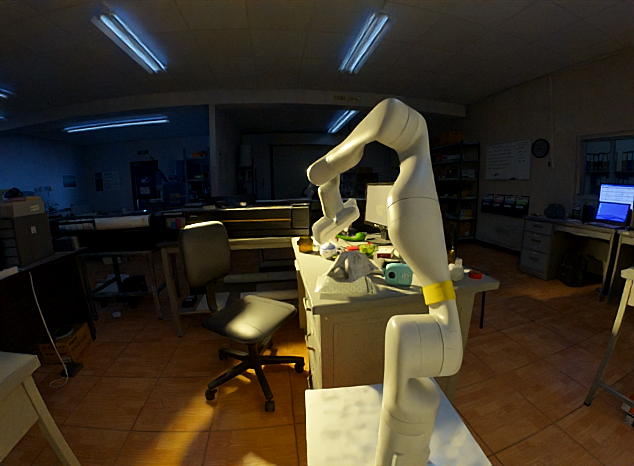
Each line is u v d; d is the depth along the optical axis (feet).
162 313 6.577
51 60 6.483
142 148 21.746
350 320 2.537
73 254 4.416
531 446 2.624
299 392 4.162
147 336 5.672
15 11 3.745
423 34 7.511
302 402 3.931
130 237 6.194
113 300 7.557
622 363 3.635
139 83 10.098
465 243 15.110
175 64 8.942
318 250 4.374
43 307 3.779
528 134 10.639
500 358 4.634
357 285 2.858
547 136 9.645
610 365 3.692
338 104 13.396
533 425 2.949
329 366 2.597
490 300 7.314
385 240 4.952
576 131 8.256
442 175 15.916
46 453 2.257
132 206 22.489
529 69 8.921
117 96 11.073
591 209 7.009
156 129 18.734
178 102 11.880
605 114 6.954
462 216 15.090
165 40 7.160
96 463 2.379
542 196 10.267
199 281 4.243
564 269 7.802
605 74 6.591
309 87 12.669
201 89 11.893
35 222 3.712
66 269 4.544
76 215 12.599
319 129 22.790
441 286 1.137
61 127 14.029
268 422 3.504
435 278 1.169
